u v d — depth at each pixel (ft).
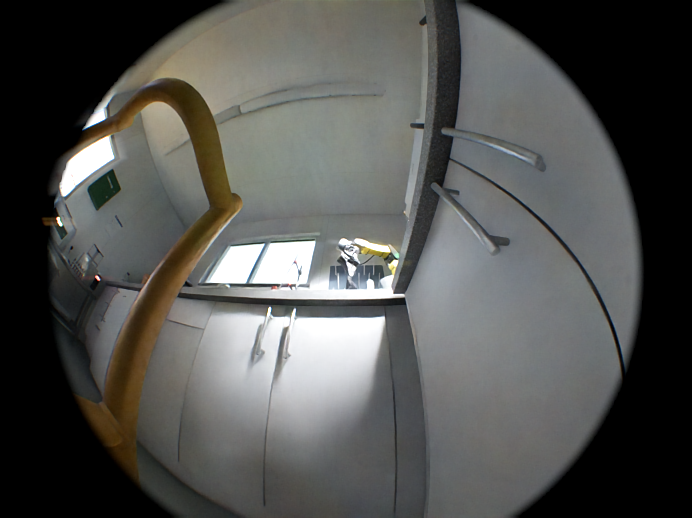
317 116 4.278
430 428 0.802
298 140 4.936
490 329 0.514
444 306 0.923
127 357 0.328
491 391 0.419
